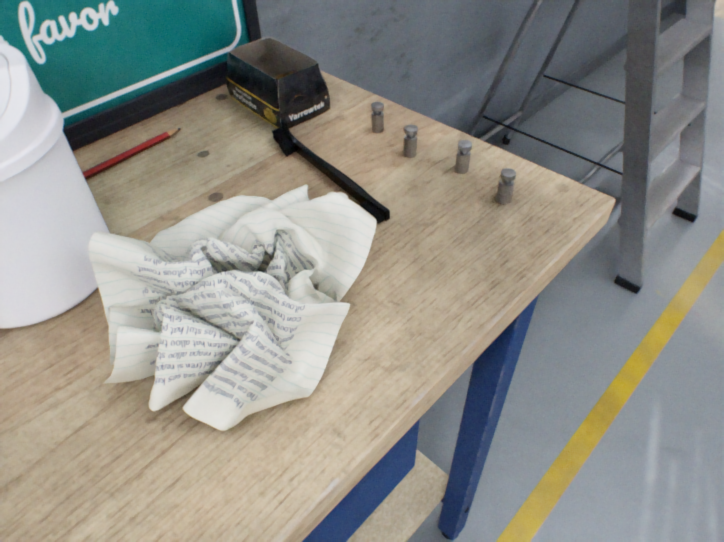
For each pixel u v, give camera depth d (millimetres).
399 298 407
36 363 374
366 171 522
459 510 951
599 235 1698
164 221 477
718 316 1461
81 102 545
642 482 1152
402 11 1338
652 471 1168
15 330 395
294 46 1143
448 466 1188
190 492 308
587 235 470
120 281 361
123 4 529
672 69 2464
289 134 551
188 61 609
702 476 1158
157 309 333
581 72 2374
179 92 616
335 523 418
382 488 467
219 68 639
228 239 402
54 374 367
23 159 325
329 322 349
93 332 392
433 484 980
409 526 930
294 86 559
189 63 611
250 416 341
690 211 1714
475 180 508
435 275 423
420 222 468
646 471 1169
